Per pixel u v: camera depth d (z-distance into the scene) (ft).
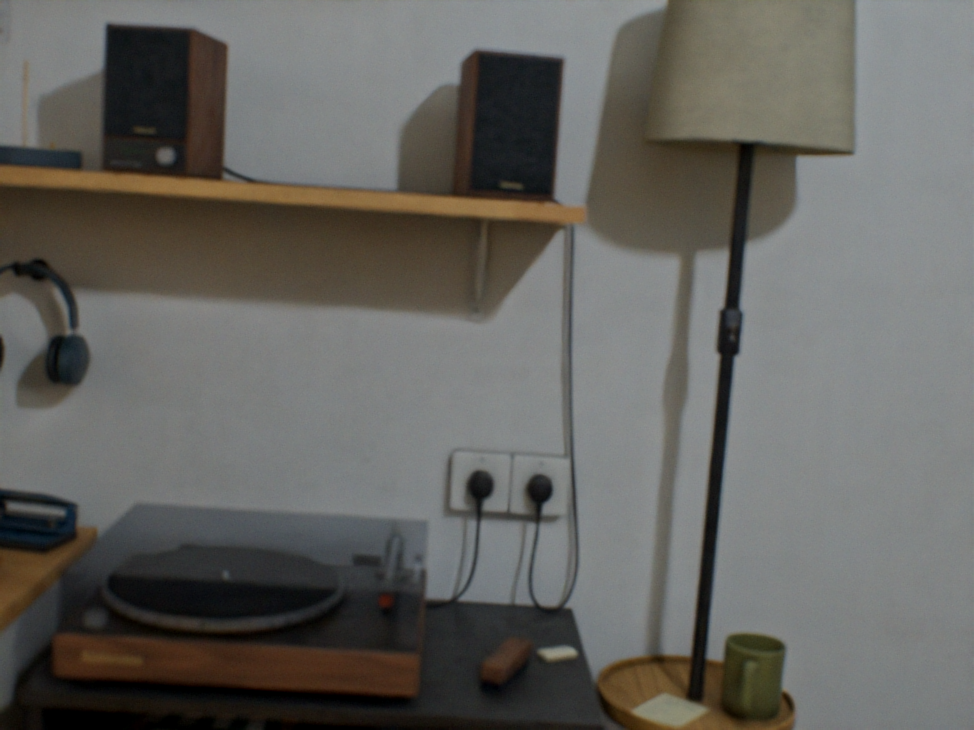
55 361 5.384
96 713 5.247
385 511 5.798
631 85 5.573
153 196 5.588
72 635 4.443
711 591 5.361
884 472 5.829
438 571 5.841
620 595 5.876
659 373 5.744
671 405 5.765
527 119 4.945
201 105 5.001
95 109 5.533
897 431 5.805
